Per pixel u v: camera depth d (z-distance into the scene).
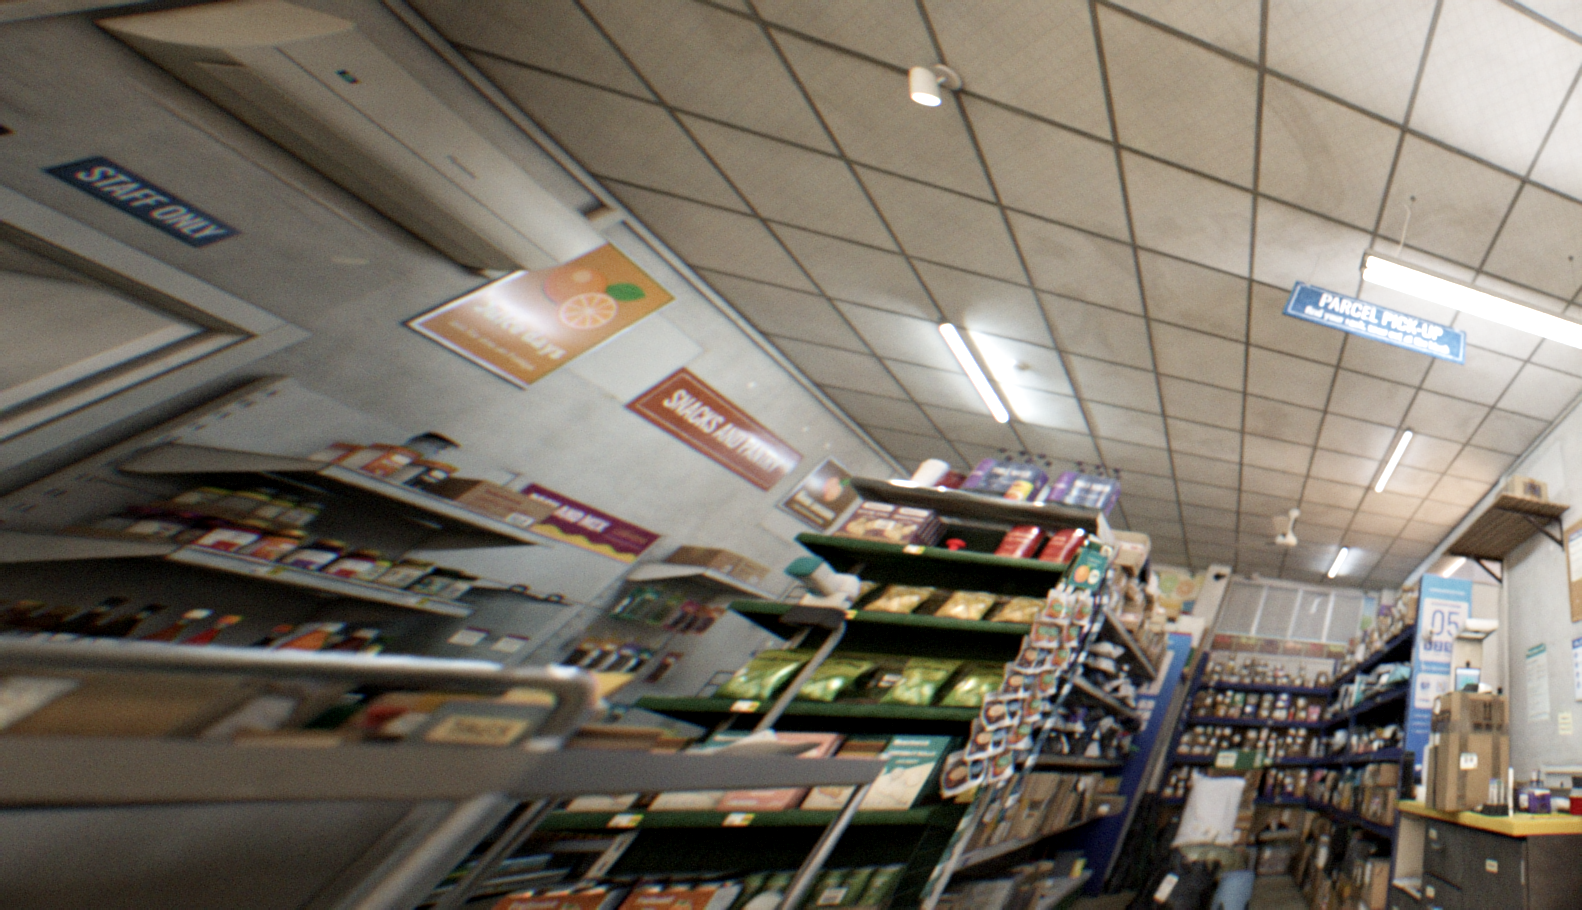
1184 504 5.252
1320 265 2.747
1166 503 5.237
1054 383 3.620
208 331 1.713
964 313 3.069
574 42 1.934
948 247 2.679
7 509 1.461
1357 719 5.371
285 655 0.449
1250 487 4.920
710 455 3.164
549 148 2.231
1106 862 4.316
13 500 1.470
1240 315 3.057
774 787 0.775
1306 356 3.353
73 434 1.532
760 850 1.737
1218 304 2.986
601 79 2.038
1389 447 4.275
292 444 1.842
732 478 3.329
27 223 1.411
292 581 1.720
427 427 2.141
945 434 4.194
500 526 2.139
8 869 0.526
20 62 1.363
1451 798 1.975
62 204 1.448
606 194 2.431
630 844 1.645
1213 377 3.543
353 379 1.950
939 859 1.871
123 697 0.449
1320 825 4.677
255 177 1.683
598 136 2.225
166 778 0.424
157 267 1.577
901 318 3.110
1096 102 2.087
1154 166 2.306
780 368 3.426
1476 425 3.993
